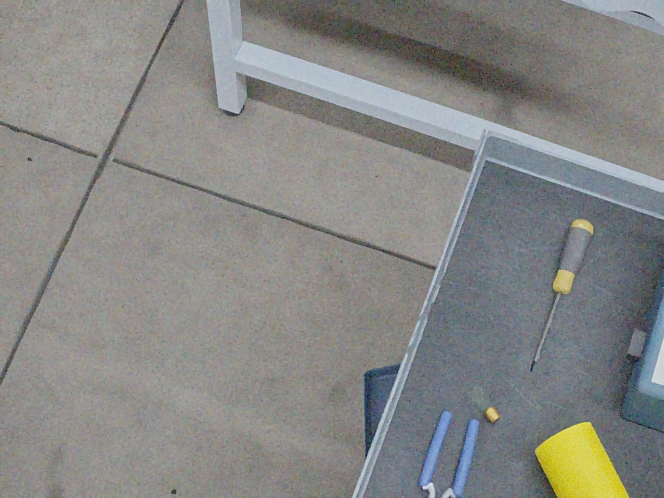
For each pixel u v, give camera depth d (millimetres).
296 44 2835
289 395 2534
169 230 2663
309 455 2489
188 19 2857
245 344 2572
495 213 1794
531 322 1734
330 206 2688
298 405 2526
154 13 2863
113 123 2756
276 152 2734
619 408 1689
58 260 2636
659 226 1790
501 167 1821
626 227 1789
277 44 2834
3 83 2792
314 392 2537
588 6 2039
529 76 2813
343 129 2756
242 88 2700
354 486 2466
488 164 1822
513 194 1805
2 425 2501
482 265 1764
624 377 1706
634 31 2863
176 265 2634
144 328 2582
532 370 1706
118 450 2486
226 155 2730
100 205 2683
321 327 2588
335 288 2619
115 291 2611
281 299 2609
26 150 2730
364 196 2697
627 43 2850
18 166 2715
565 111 2781
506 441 1671
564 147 2495
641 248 1777
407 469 1656
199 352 2564
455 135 2515
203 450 2489
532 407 1689
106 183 2702
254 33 2845
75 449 2485
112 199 2688
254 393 2534
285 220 2675
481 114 2775
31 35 2839
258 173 2714
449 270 1761
